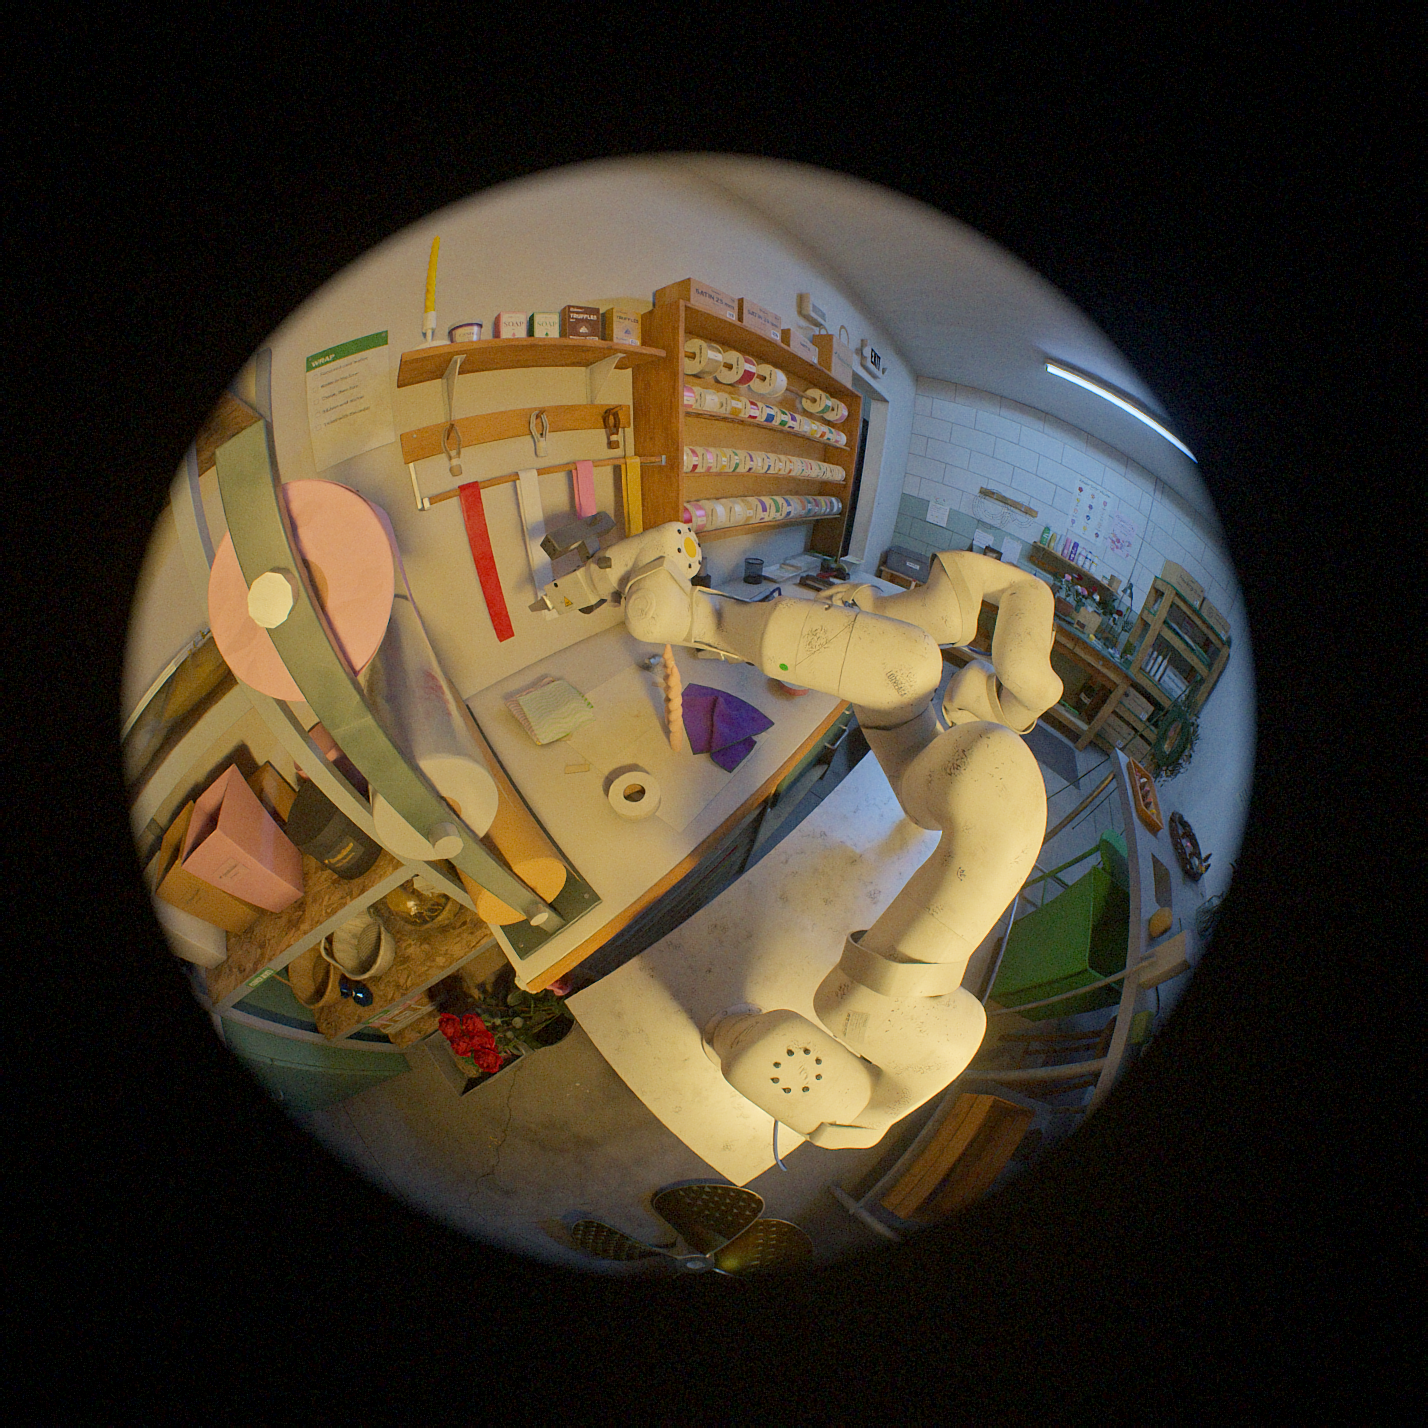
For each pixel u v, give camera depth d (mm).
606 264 313
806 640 273
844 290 691
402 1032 595
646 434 713
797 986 437
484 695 823
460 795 237
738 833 899
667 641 381
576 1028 783
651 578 347
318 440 229
